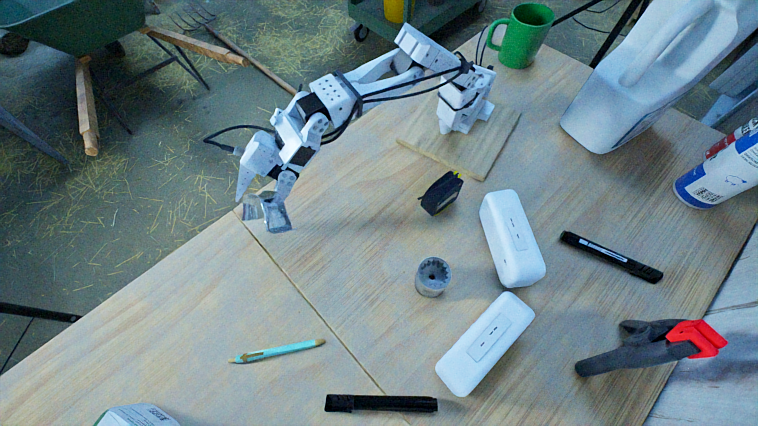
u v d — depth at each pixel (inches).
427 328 16.70
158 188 61.70
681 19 14.71
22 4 59.13
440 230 19.35
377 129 23.37
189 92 74.46
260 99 72.60
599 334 16.30
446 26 83.40
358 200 20.54
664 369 15.47
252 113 70.58
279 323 17.06
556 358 15.84
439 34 81.89
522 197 20.27
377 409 14.58
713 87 69.46
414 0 69.01
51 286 53.02
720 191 17.86
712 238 18.57
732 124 37.63
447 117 20.37
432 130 22.36
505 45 25.00
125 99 74.01
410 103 24.52
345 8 88.76
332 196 20.75
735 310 15.40
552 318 16.74
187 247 19.35
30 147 67.86
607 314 16.75
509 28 23.97
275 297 17.73
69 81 77.68
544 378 15.44
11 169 65.17
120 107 72.77
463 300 17.33
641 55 16.44
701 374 14.20
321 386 15.58
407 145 22.21
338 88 13.72
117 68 79.39
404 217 19.85
